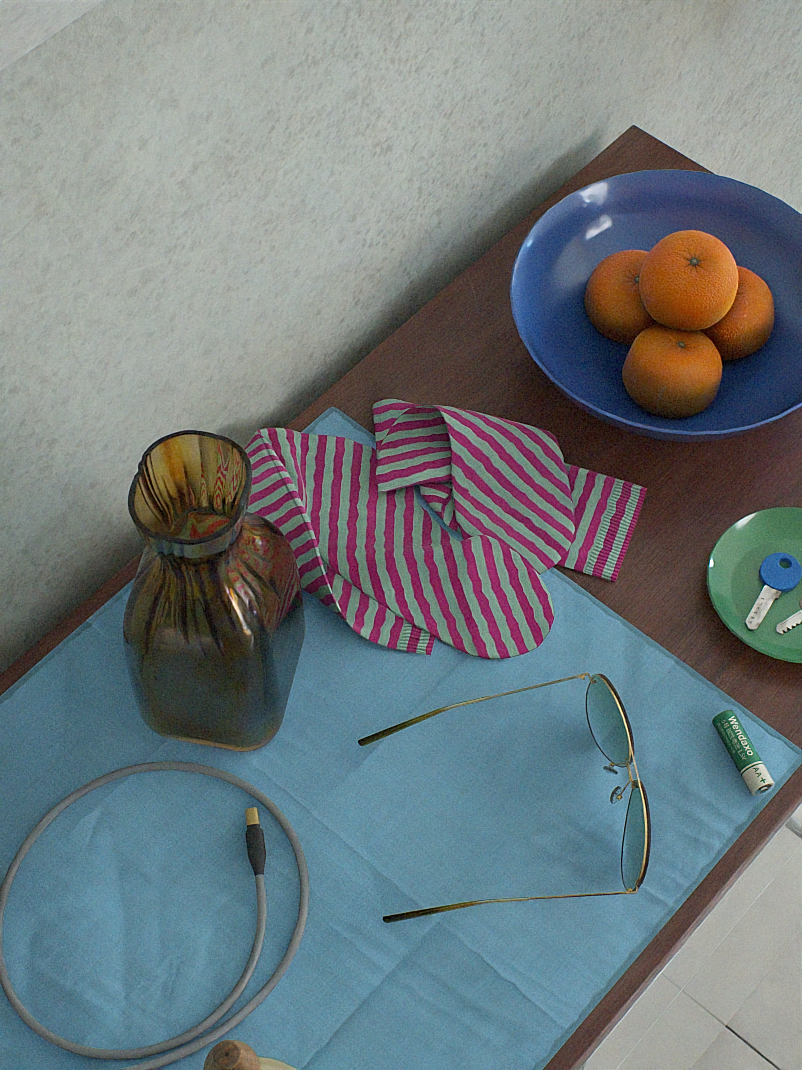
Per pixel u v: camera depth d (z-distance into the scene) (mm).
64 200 854
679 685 1029
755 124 1539
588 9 1165
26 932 948
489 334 1173
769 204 1161
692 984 1153
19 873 965
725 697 1025
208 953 941
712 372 1098
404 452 1100
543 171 1258
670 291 1082
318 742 1009
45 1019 922
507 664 1037
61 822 982
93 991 930
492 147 1174
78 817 983
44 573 1047
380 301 1179
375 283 1158
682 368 1090
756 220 1170
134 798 990
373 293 1164
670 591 1065
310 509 1092
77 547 1059
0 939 941
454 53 1062
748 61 1439
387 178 1088
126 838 977
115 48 818
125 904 956
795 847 1150
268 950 942
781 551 1076
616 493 1101
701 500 1101
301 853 966
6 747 1007
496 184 1211
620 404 1123
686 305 1082
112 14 802
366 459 1113
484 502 1094
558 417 1136
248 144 949
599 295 1132
